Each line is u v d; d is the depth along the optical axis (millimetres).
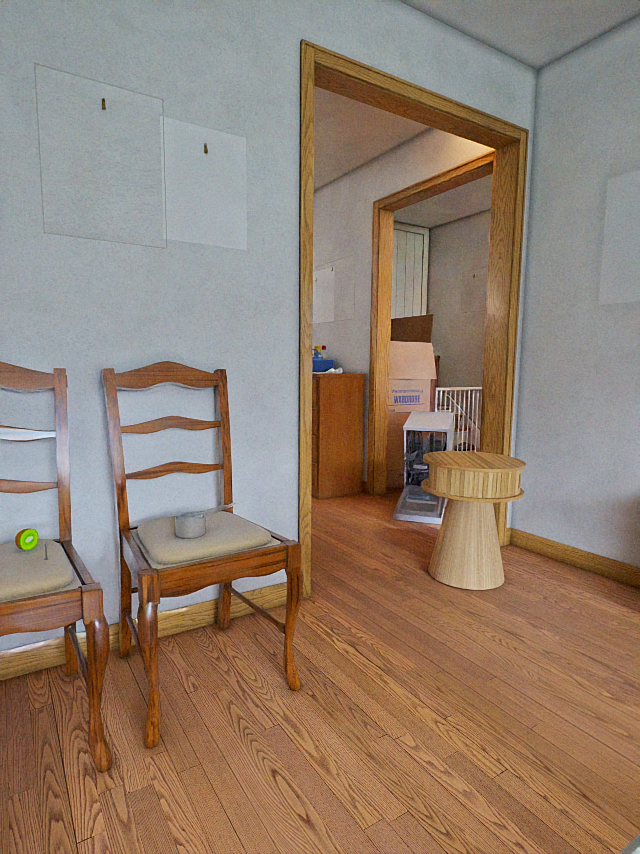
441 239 5285
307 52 1867
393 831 1067
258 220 1852
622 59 2203
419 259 5389
